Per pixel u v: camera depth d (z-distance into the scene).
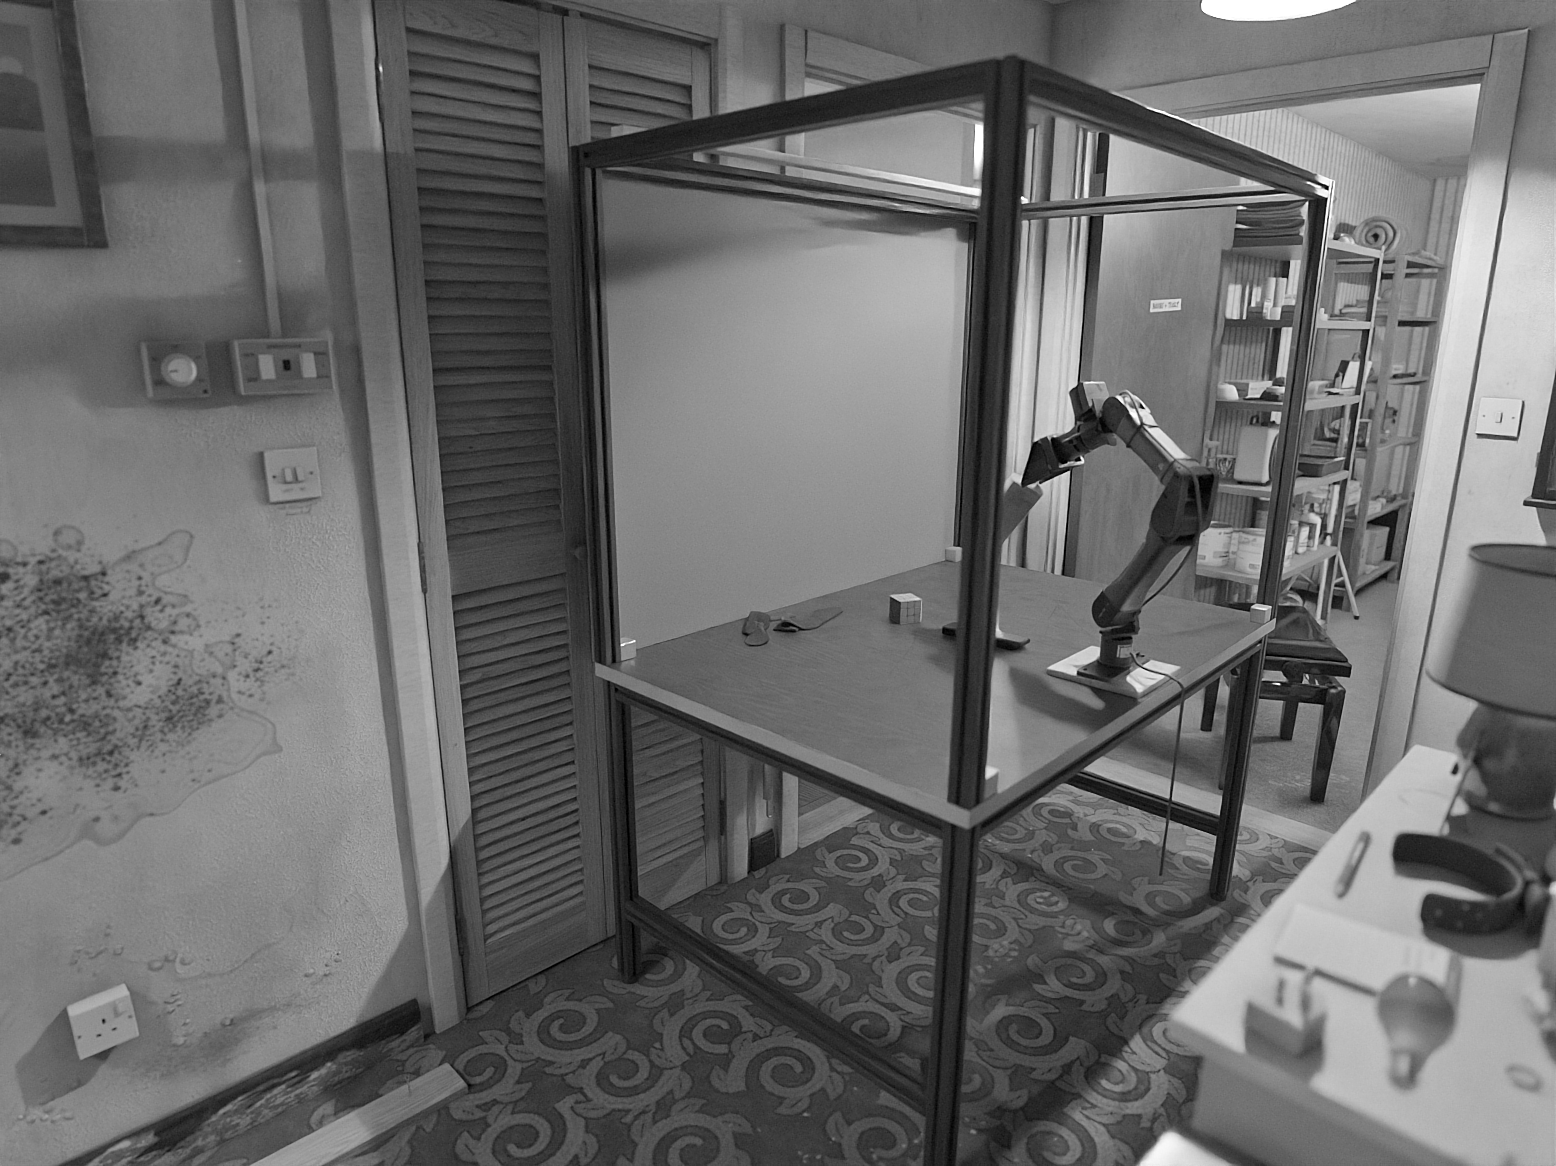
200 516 1.538
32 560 1.391
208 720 1.605
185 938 1.643
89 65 1.323
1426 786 1.263
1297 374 2.153
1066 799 3.045
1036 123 2.889
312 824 1.764
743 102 2.131
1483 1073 0.769
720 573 2.211
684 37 1.998
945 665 1.982
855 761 1.546
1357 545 4.963
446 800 1.951
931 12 2.495
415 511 1.790
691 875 2.491
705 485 2.127
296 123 1.523
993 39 2.691
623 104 1.930
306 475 1.632
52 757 1.455
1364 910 0.992
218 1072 1.725
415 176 1.671
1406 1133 0.712
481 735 1.983
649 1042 2.003
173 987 1.643
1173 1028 0.840
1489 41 2.126
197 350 1.464
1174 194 2.255
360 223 1.606
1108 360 3.168
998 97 1.160
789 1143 1.752
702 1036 2.021
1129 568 1.826
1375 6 2.283
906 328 2.534
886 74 2.401
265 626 1.641
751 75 2.132
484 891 2.064
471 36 1.689
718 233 2.020
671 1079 1.903
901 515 2.672
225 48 1.434
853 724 1.689
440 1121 1.793
